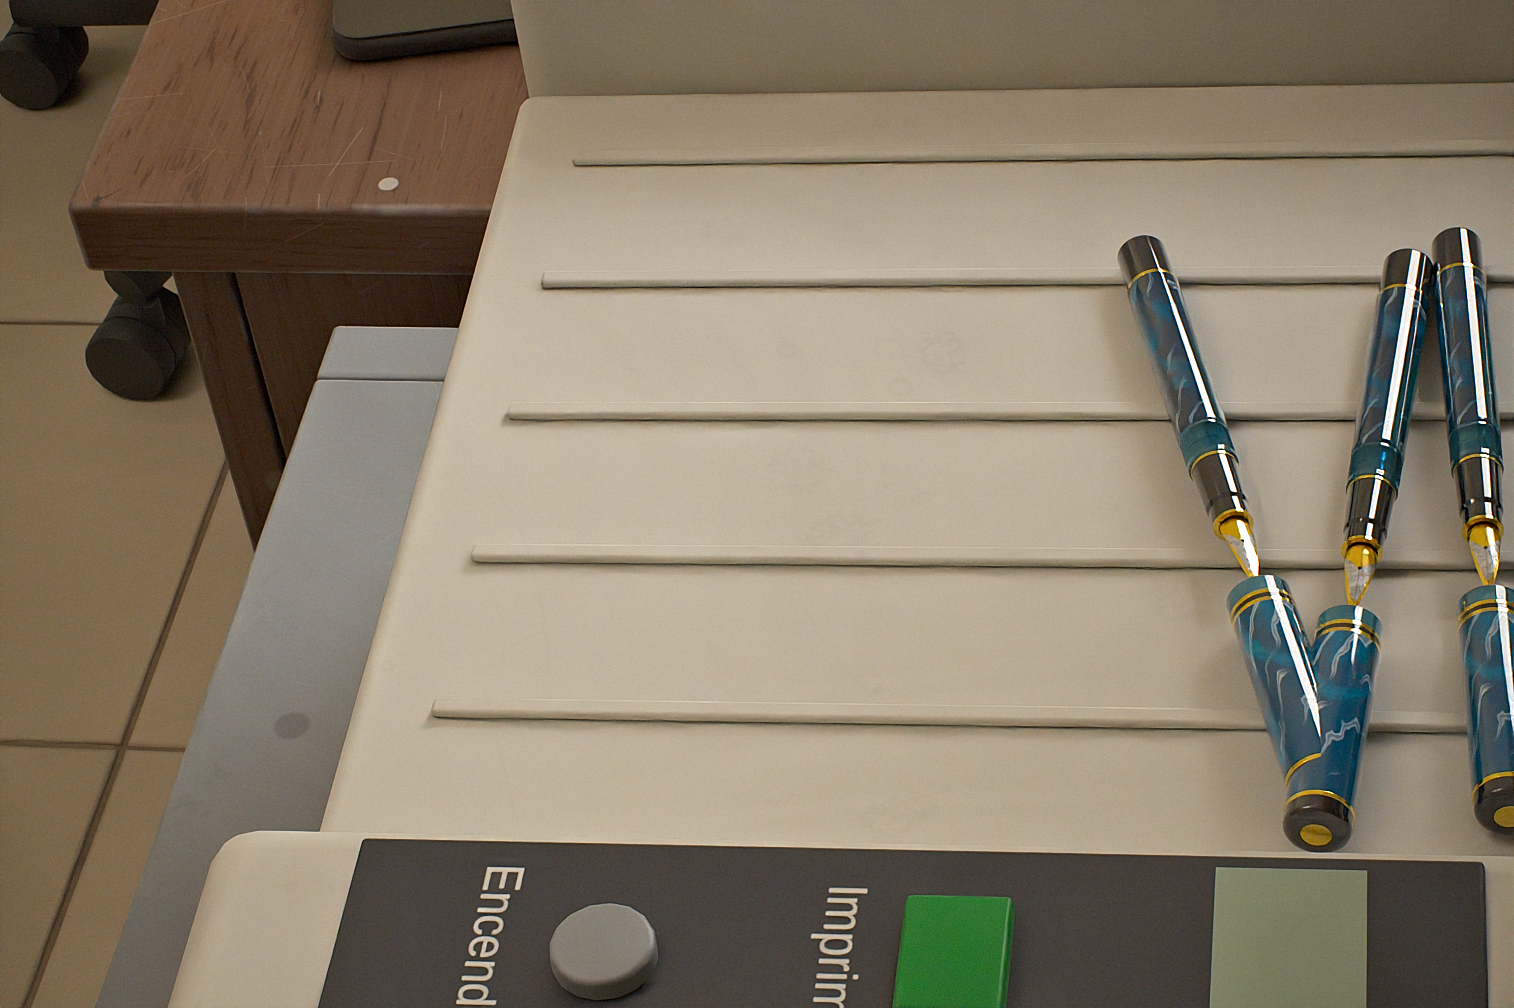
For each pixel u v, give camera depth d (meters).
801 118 0.759
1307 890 0.535
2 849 1.842
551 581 0.667
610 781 0.630
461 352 0.718
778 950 0.538
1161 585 0.649
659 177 0.750
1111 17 0.744
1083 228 0.723
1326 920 0.530
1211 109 0.746
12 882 1.825
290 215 1.005
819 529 0.669
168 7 1.080
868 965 0.534
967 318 0.707
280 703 0.893
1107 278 0.708
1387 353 0.671
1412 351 0.673
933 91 0.762
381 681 0.654
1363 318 0.694
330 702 0.891
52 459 2.055
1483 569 0.633
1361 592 0.632
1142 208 0.725
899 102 0.759
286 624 0.912
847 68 0.762
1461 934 0.526
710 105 0.766
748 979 0.535
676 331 0.714
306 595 0.919
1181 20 0.742
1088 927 0.535
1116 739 0.623
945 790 0.619
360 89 1.039
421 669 0.655
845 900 0.544
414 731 0.644
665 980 0.537
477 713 0.643
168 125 1.037
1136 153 0.735
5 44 2.272
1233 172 0.730
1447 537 0.649
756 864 0.551
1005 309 0.708
